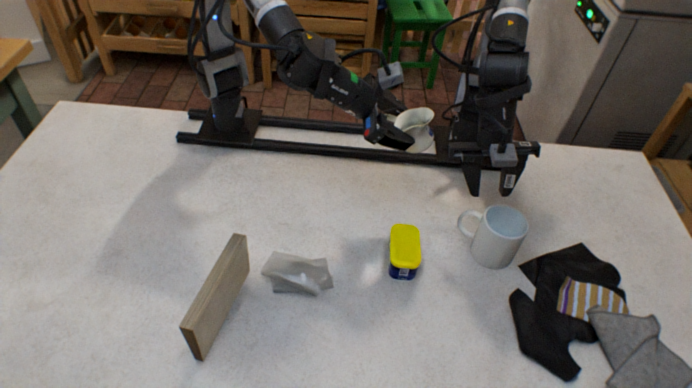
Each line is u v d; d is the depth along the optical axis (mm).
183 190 948
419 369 716
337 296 797
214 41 882
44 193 920
